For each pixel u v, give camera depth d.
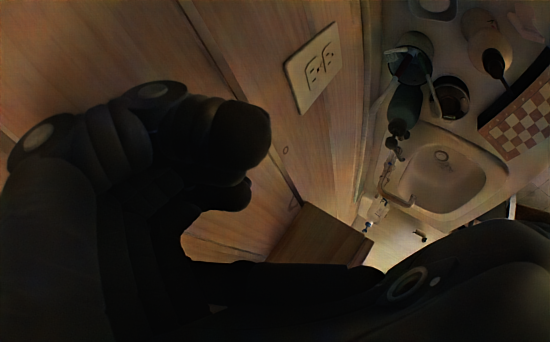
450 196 0.585
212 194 0.066
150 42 0.074
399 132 0.329
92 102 0.065
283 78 0.169
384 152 0.588
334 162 0.402
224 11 0.096
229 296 0.059
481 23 0.106
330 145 0.336
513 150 0.192
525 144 0.158
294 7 0.134
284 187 0.263
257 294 0.055
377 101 0.279
